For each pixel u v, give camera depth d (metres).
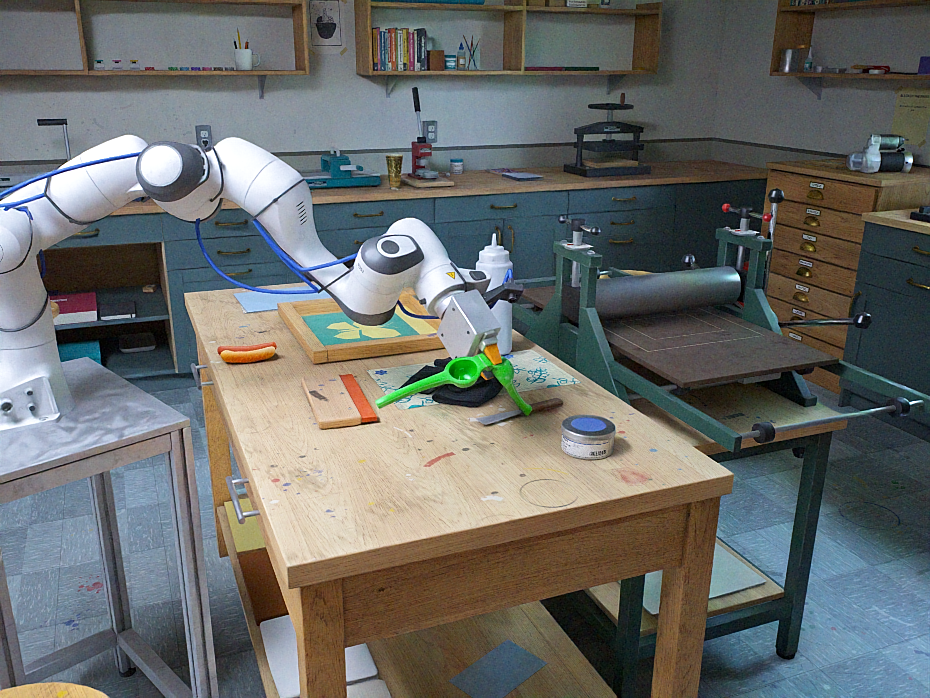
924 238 3.327
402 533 1.220
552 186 4.326
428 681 1.884
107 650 2.251
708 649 2.267
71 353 3.784
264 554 2.325
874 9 4.188
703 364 1.864
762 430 1.592
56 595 2.479
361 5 4.230
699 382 1.774
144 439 1.541
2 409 1.524
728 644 2.287
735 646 2.279
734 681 2.151
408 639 2.020
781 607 2.166
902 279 3.442
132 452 1.533
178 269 3.790
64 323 3.706
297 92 4.374
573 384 1.781
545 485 1.359
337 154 4.122
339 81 4.436
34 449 1.466
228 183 1.482
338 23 4.345
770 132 4.935
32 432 1.532
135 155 1.457
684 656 1.523
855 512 2.957
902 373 3.505
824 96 4.538
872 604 2.459
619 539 1.392
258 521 1.564
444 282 1.471
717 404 2.074
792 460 3.337
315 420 1.598
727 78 5.218
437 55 4.357
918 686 2.140
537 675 1.905
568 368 1.873
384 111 4.572
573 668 1.927
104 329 4.348
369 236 4.066
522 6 4.435
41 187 1.482
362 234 4.050
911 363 3.459
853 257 3.784
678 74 5.175
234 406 1.659
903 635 2.328
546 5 4.521
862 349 3.682
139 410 1.629
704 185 4.699
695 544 1.447
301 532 1.221
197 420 3.672
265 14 4.205
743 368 1.841
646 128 5.206
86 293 4.000
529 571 1.341
